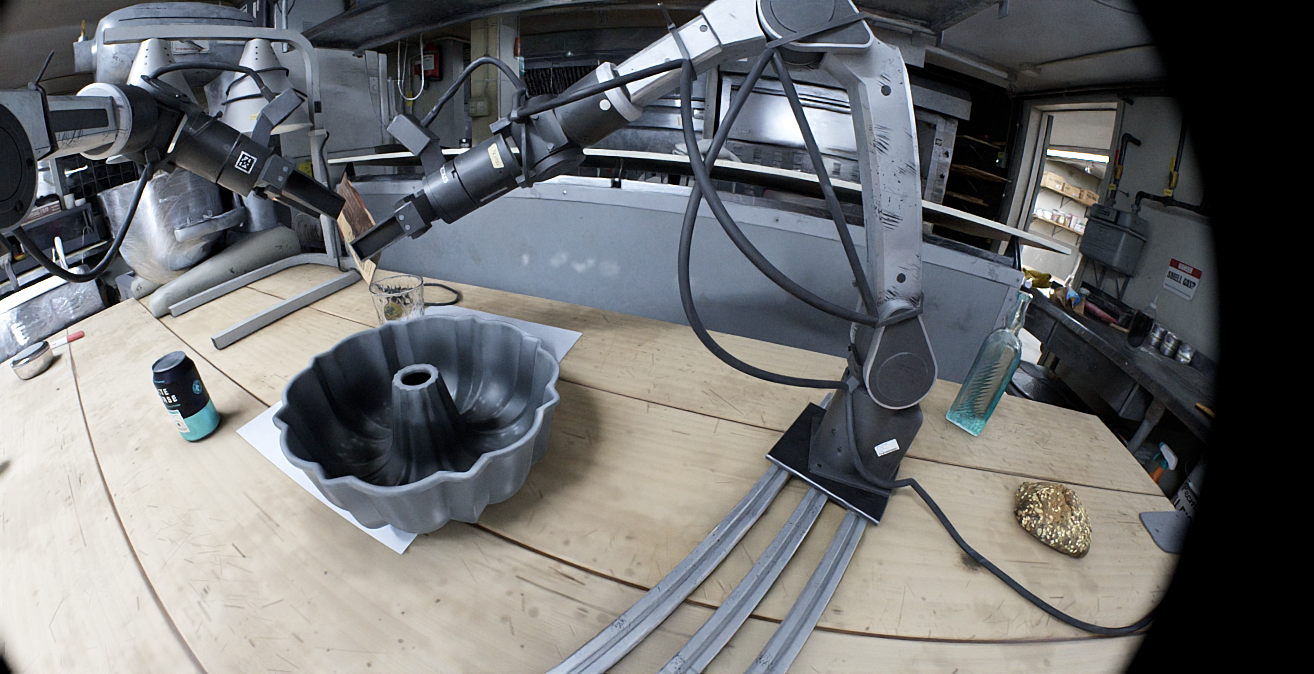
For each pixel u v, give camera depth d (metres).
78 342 0.509
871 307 0.230
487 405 0.438
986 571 0.202
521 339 0.402
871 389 0.258
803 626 0.195
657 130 4.016
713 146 0.213
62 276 0.141
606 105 0.293
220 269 0.760
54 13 0.485
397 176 0.982
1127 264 0.704
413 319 0.432
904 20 0.579
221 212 0.780
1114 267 0.758
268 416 0.397
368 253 0.363
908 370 0.236
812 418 0.380
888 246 0.230
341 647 0.192
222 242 0.815
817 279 0.670
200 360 0.494
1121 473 0.223
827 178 0.211
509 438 0.392
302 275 0.863
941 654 0.158
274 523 0.272
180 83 0.408
